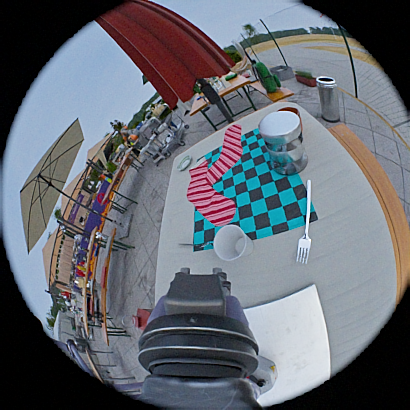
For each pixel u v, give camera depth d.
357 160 0.394
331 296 0.139
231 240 0.307
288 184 0.312
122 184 5.377
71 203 4.971
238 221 0.352
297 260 0.206
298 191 0.288
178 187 0.601
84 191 6.129
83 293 1.241
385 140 0.443
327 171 0.253
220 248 0.272
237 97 2.680
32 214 0.811
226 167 0.475
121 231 2.720
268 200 0.328
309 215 0.242
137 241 2.156
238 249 0.311
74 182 4.074
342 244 0.174
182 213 0.501
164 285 0.376
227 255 0.267
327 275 0.168
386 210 0.221
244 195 0.379
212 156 0.563
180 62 0.459
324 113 0.999
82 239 3.665
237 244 0.318
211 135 0.659
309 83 1.389
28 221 0.648
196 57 0.422
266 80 0.974
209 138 0.653
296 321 0.147
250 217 0.337
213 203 0.420
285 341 0.130
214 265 0.329
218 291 0.061
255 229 0.313
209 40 0.447
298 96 1.512
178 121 4.515
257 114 0.526
